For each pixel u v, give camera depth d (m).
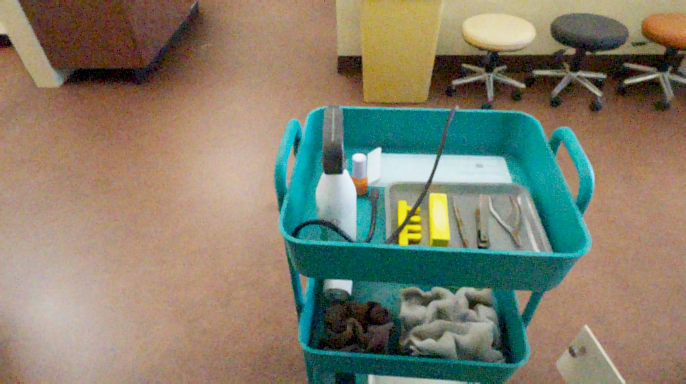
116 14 2.129
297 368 1.176
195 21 3.064
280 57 2.601
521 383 1.131
